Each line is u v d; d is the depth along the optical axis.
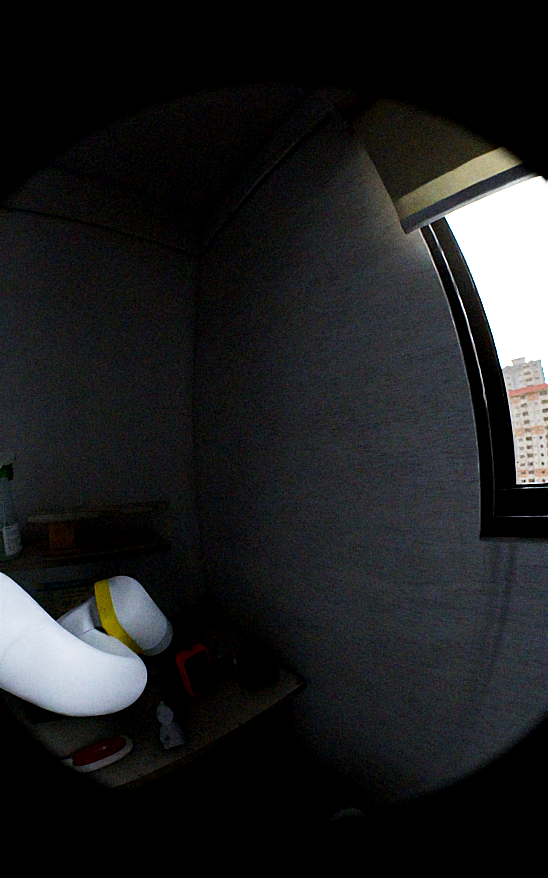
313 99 0.425
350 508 0.441
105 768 0.211
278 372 0.584
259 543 0.646
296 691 0.469
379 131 0.277
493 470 0.316
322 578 0.486
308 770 0.484
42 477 0.594
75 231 0.625
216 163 0.715
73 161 0.514
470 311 0.320
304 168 0.487
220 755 0.708
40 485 0.588
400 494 0.370
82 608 0.229
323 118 0.396
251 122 0.541
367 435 0.415
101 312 0.730
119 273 0.765
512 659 0.209
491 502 0.282
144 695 0.416
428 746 0.262
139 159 0.614
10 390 0.531
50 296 0.599
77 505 0.661
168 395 0.906
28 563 0.381
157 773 0.233
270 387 0.606
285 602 0.571
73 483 0.660
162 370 0.893
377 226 0.361
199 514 0.932
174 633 0.332
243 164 0.737
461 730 0.231
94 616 0.228
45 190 0.506
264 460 0.625
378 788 0.307
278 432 0.585
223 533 0.791
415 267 0.323
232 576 0.760
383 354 0.385
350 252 0.414
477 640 0.253
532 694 0.173
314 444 0.505
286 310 0.560
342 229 0.421
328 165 0.424
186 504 0.921
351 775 0.369
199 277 0.999
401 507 0.368
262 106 0.478
